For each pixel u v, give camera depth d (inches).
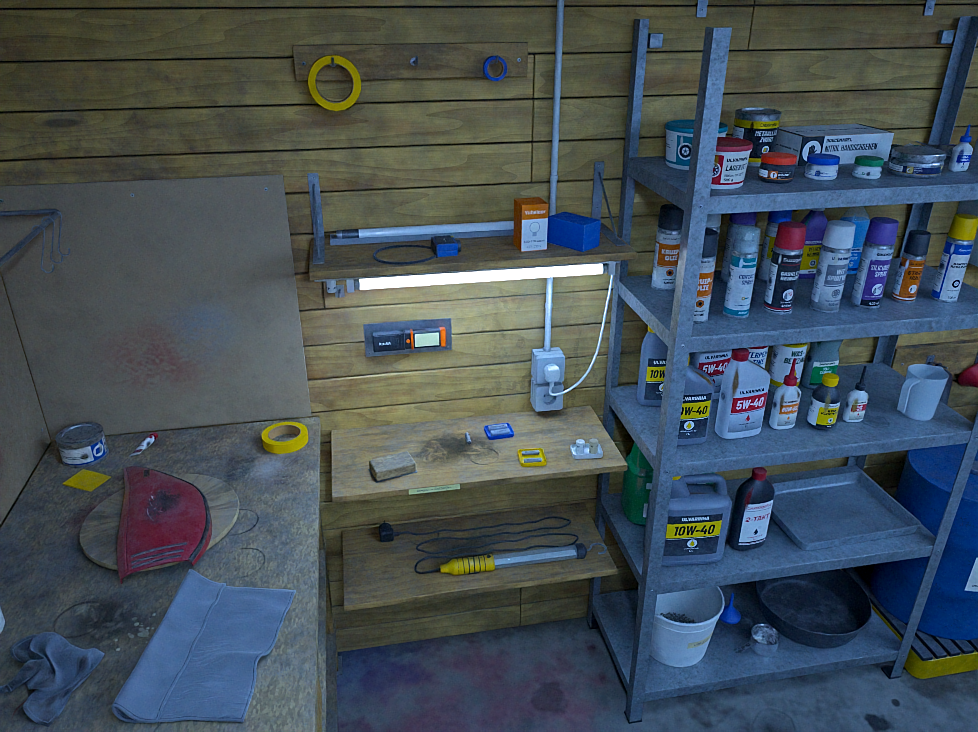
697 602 89.12
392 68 63.96
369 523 84.98
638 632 78.28
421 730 82.97
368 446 75.96
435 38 64.27
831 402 72.53
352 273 62.09
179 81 62.07
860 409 74.72
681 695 83.52
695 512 74.41
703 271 63.76
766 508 77.60
